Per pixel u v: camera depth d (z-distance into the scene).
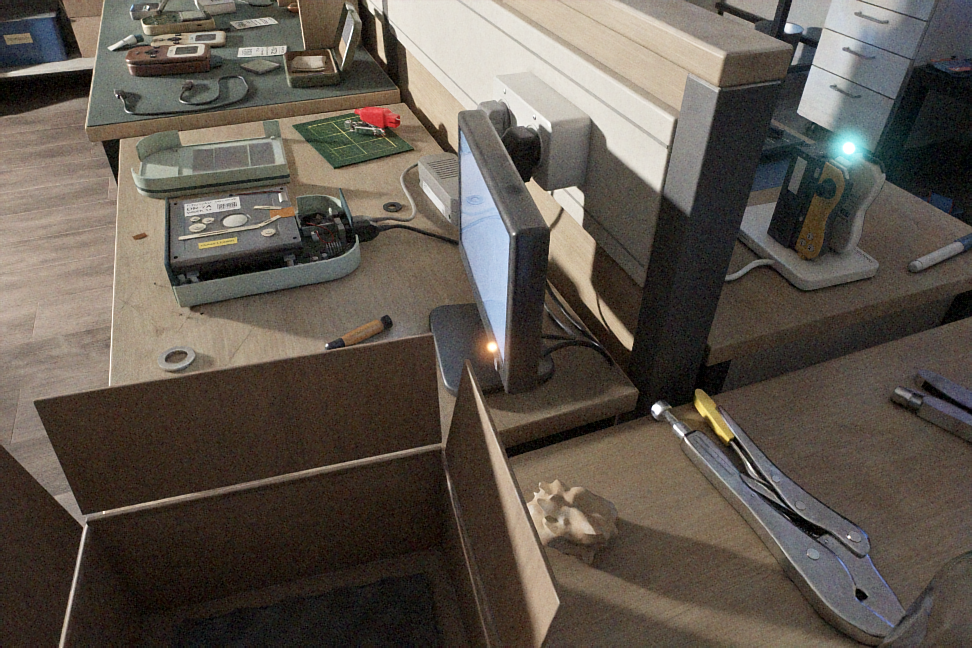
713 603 0.486
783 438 0.610
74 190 2.483
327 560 0.486
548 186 0.656
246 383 0.387
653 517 0.542
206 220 0.768
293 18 1.574
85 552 0.389
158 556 0.434
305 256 0.789
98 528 0.404
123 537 0.415
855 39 2.625
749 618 0.477
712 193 0.521
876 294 0.717
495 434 0.353
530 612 0.310
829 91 2.784
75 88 3.285
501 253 0.527
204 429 0.394
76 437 0.374
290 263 0.743
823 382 0.668
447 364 0.649
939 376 0.661
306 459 0.423
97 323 1.885
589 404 0.626
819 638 0.467
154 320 0.712
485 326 0.625
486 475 0.365
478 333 0.686
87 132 1.078
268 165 0.933
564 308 0.723
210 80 1.246
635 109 0.561
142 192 0.917
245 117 1.155
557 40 0.668
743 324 0.674
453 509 0.425
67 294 1.988
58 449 0.375
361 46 1.417
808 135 2.977
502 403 0.625
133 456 0.389
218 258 0.720
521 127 0.658
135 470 0.394
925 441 0.610
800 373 0.678
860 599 0.485
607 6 0.566
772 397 0.650
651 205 0.570
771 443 0.605
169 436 0.390
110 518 0.402
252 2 1.679
